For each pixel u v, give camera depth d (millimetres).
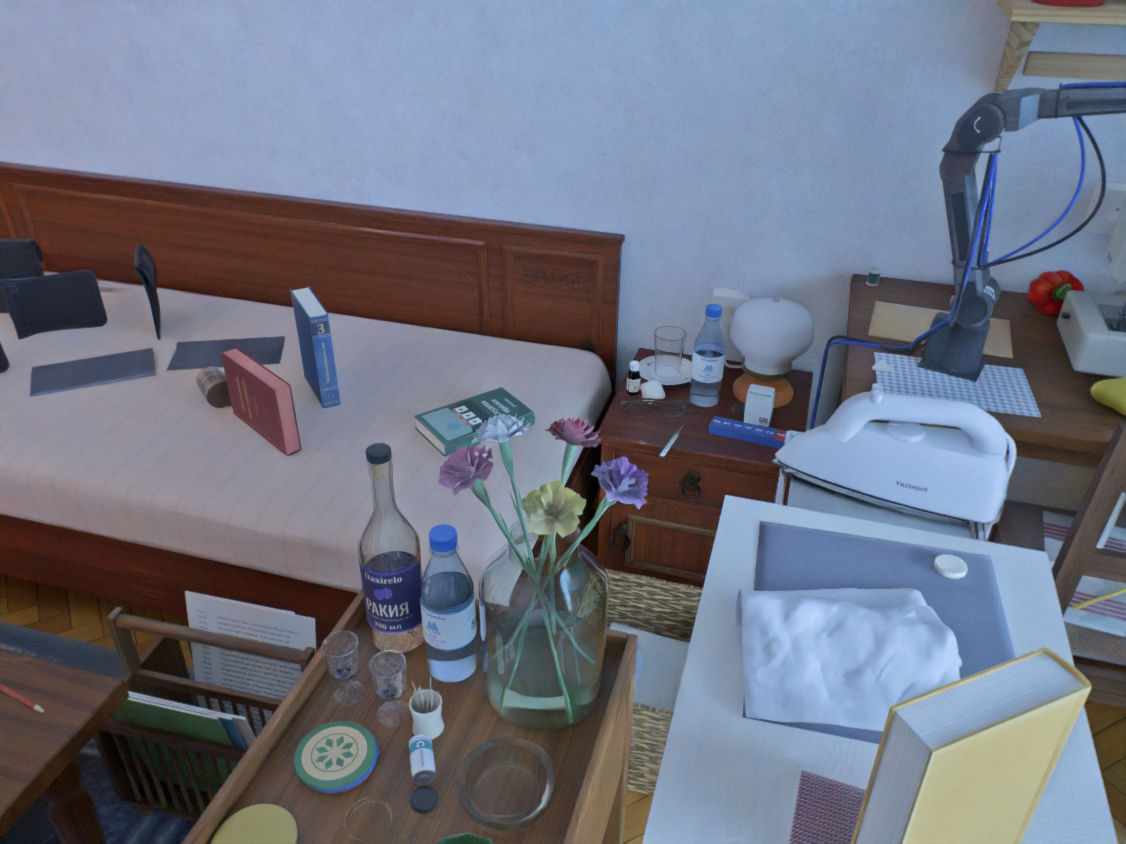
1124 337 1485
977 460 1011
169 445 1743
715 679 824
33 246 2129
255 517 1574
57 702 1262
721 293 1998
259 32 2027
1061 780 740
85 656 1962
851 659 823
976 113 1331
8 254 2138
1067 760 756
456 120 1999
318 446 1746
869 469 1051
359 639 1202
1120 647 1424
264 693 1646
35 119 2319
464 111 1984
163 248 2349
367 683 1139
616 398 1930
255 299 2349
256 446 1744
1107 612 1472
